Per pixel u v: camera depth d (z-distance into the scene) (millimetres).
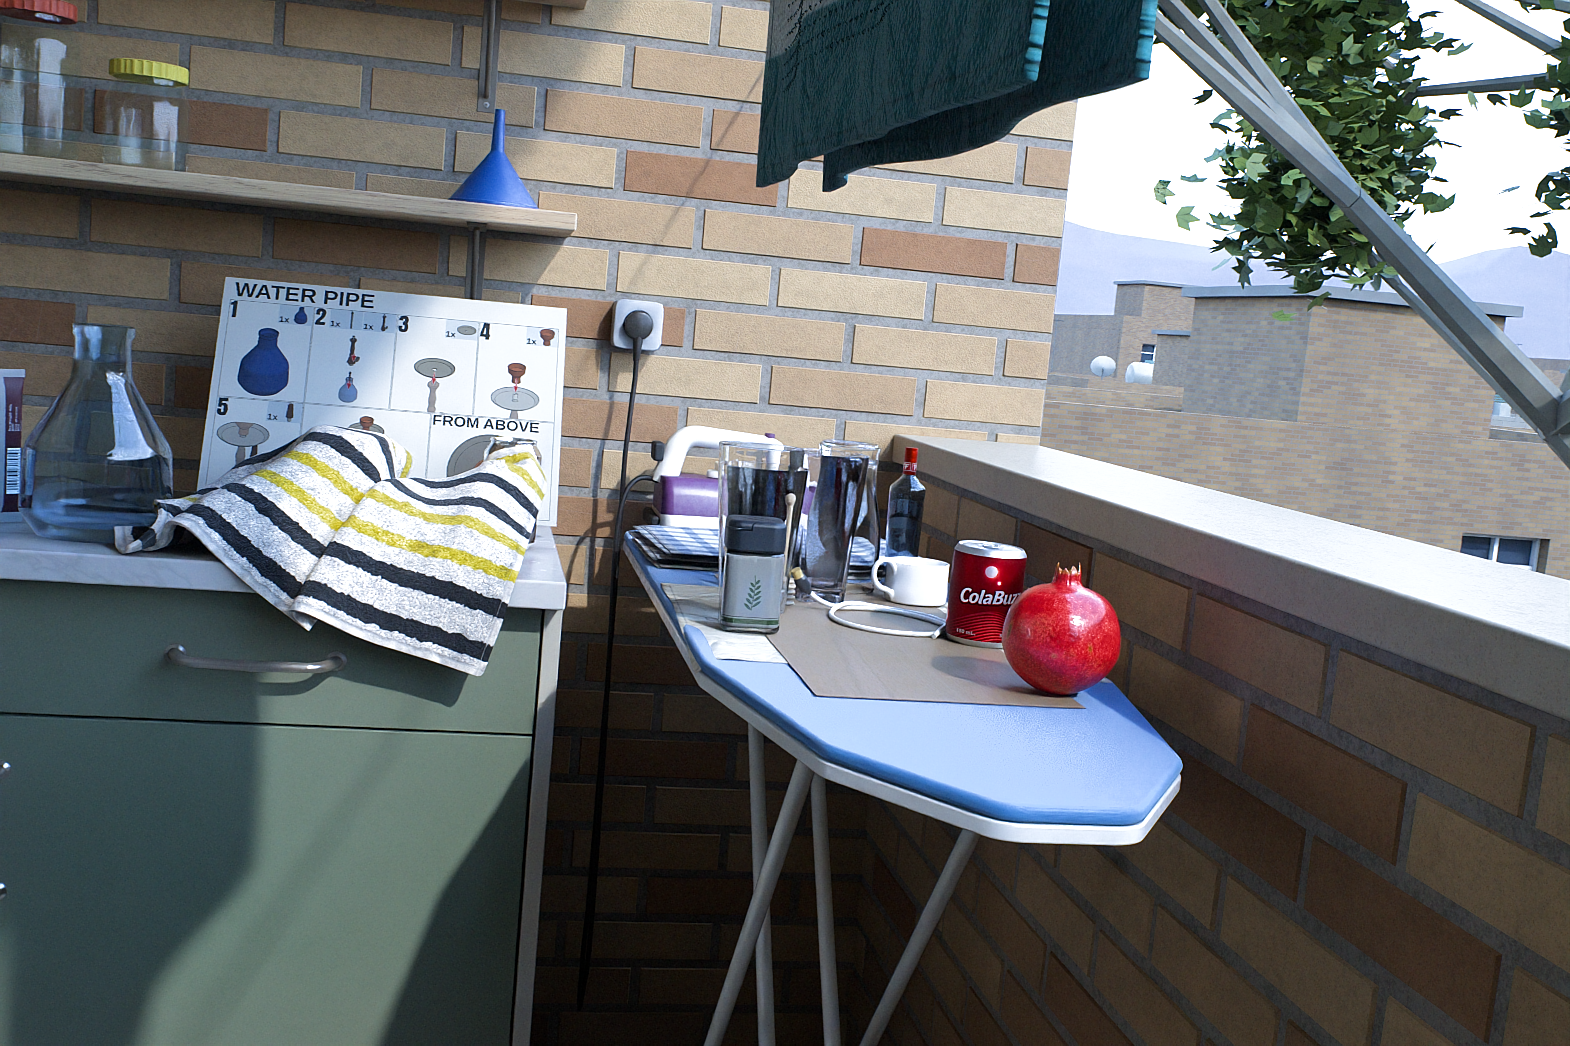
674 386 2186
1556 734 881
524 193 2000
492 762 1694
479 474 1729
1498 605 989
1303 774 1135
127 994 1656
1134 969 1390
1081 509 1540
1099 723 1191
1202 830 1283
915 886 2059
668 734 2254
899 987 1595
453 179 2097
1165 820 1357
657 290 2164
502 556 1643
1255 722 1209
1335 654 1110
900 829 2156
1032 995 1634
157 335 2052
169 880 1648
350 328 1964
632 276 2156
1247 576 1202
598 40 2108
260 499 1611
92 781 1620
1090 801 978
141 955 1653
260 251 2063
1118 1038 1413
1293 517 1485
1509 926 904
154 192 1950
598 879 2261
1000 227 2241
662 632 2232
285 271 2071
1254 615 1226
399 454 1782
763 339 2200
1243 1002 1199
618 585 2209
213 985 1671
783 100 835
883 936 2191
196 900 1656
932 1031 1945
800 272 2197
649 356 2174
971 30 503
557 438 1970
